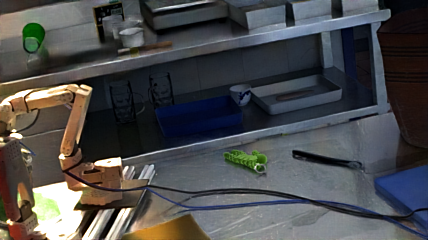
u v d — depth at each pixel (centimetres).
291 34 321.0
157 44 316.3
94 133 356.6
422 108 198.0
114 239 175.2
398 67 197.3
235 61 393.5
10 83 303.2
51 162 316.8
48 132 313.3
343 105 348.0
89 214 191.1
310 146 212.2
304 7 327.2
